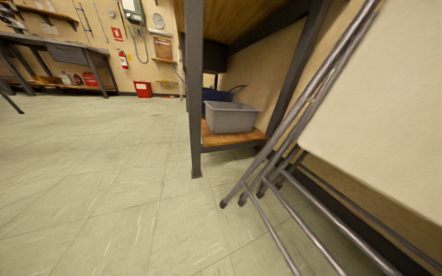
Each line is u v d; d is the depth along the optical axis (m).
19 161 0.430
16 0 1.264
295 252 0.276
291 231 0.323
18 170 0.392
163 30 1.969
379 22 0.126
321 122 0.187
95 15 1.574
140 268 0.223
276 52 0.551
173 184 0.439
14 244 0.224
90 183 0.389
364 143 0.137
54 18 1.446
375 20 0.130
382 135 0.123
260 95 0.711
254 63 0.738
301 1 0.337
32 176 0.378
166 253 0.251
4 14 1.127
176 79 2.520
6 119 0.750
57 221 0.273
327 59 0.188
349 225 0.316
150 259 0.238
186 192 0.414
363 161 0.137
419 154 0.101
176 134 0.858
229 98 0.665
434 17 0.094
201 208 0.365
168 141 0.747
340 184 0.339
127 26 1.768
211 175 0.512
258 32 0.555
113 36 1.769
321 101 0.190
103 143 0.630
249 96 0.837
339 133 0.163
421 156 0.100
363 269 0.253
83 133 0.704
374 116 0.130
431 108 0.096
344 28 0.300
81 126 0.791
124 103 1.623
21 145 0.520
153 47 2.051
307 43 0.330
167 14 1.869
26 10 1.299
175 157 0.600
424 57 0.099
